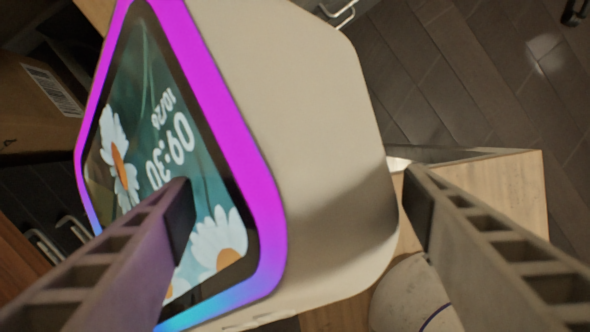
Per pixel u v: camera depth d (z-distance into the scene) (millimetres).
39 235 565
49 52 1152
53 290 60
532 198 533
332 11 732
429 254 91
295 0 480
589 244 1405
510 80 1311
